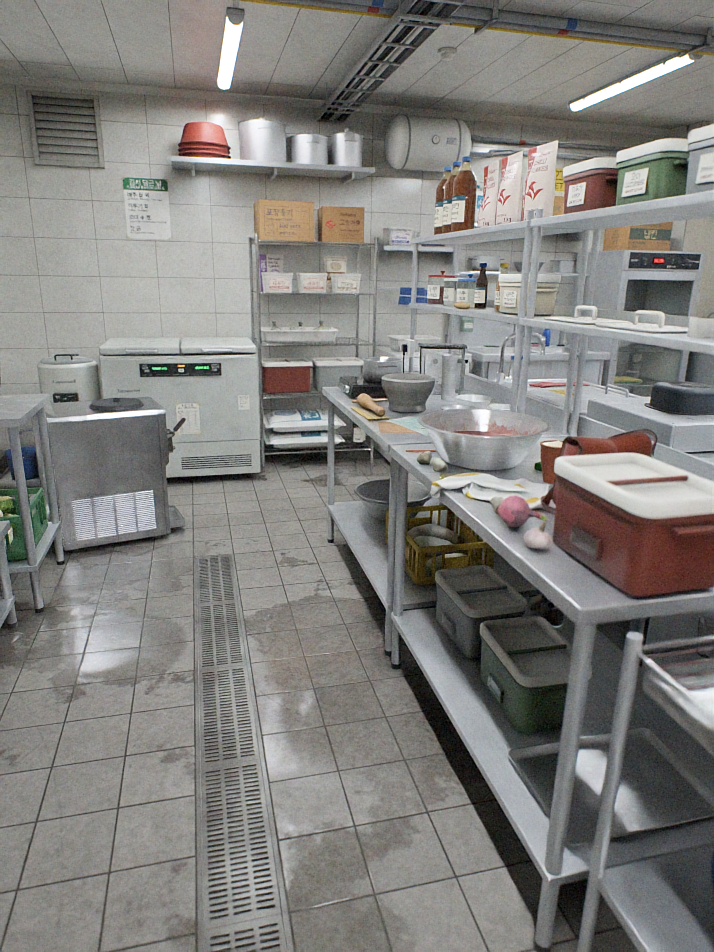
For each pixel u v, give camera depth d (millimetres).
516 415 2126
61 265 4568
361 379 3153
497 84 4186
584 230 2175
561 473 1322
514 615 2060
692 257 4995
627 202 1698
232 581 3074
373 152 4851
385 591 2525
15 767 1899
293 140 4490
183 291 4813
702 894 1209
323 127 4717
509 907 1501
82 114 4309
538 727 1737
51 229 4489
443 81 4141
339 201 4893
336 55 3688
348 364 4819
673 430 2137
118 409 3300
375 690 2280
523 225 2127
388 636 2464
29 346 4670
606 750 1686
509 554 1371
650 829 1449
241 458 4525
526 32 3146
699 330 1518
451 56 3557
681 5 2944
